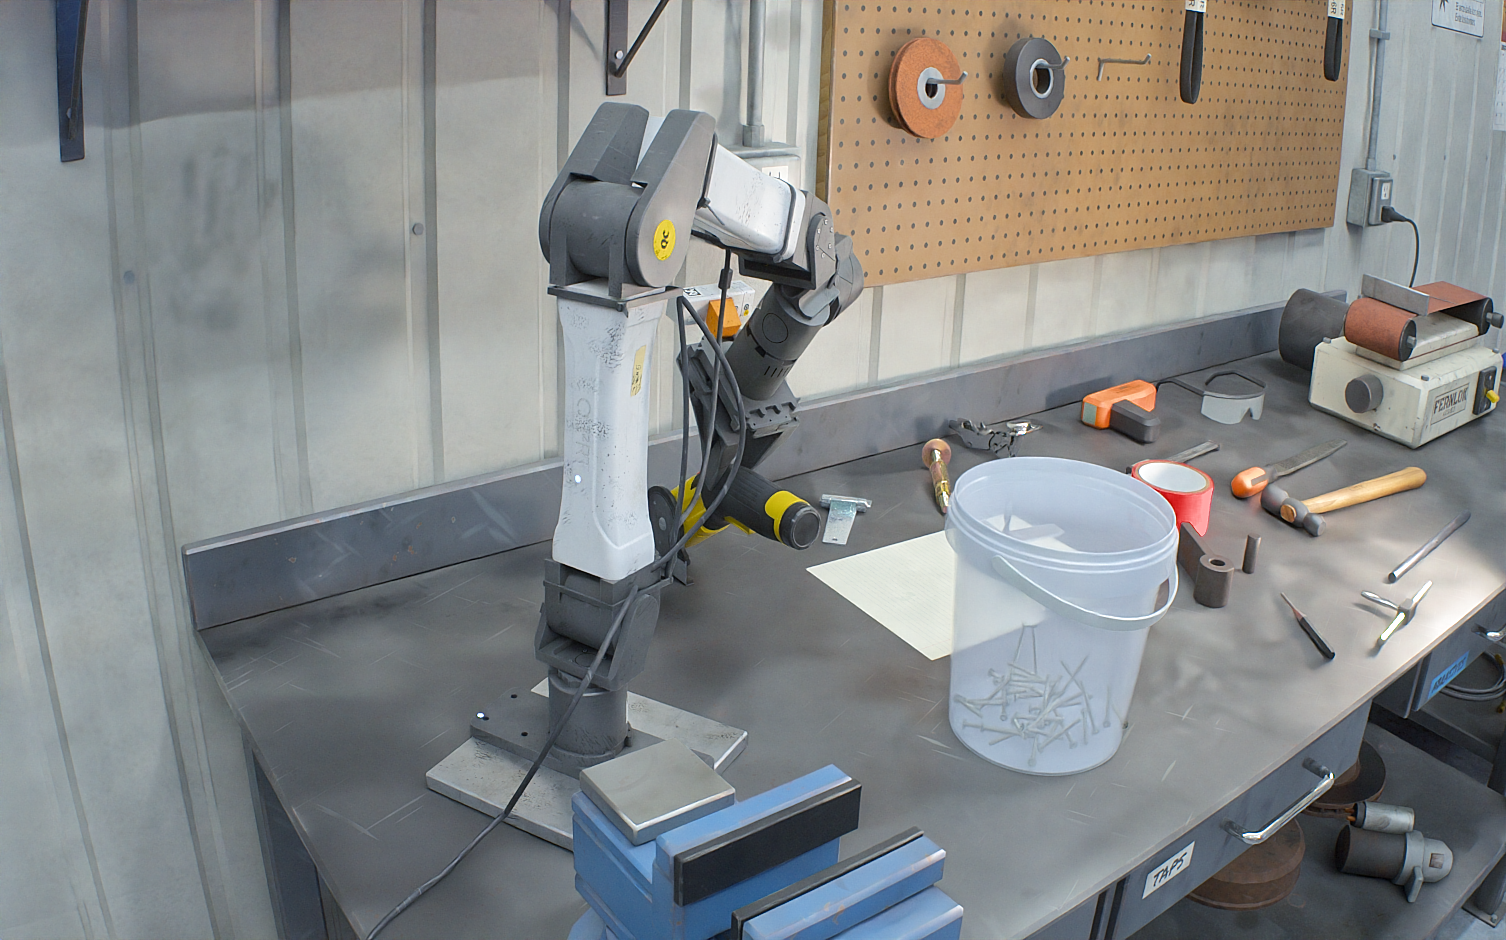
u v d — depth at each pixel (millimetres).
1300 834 1992
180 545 1199
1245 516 1544
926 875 682
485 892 894
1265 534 1497
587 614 978
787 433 1253
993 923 882
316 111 1156
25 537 1098
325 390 1249
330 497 1286
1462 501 1618
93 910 1245
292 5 1108
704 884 689
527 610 1275
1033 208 1743
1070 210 1791
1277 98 2043
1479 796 2158
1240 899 1910
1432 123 2508
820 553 1415
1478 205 2786
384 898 878
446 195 1265
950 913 672
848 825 747
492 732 1035
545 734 1023
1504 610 1494
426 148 1244
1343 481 1665
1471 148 2682
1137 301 1987
